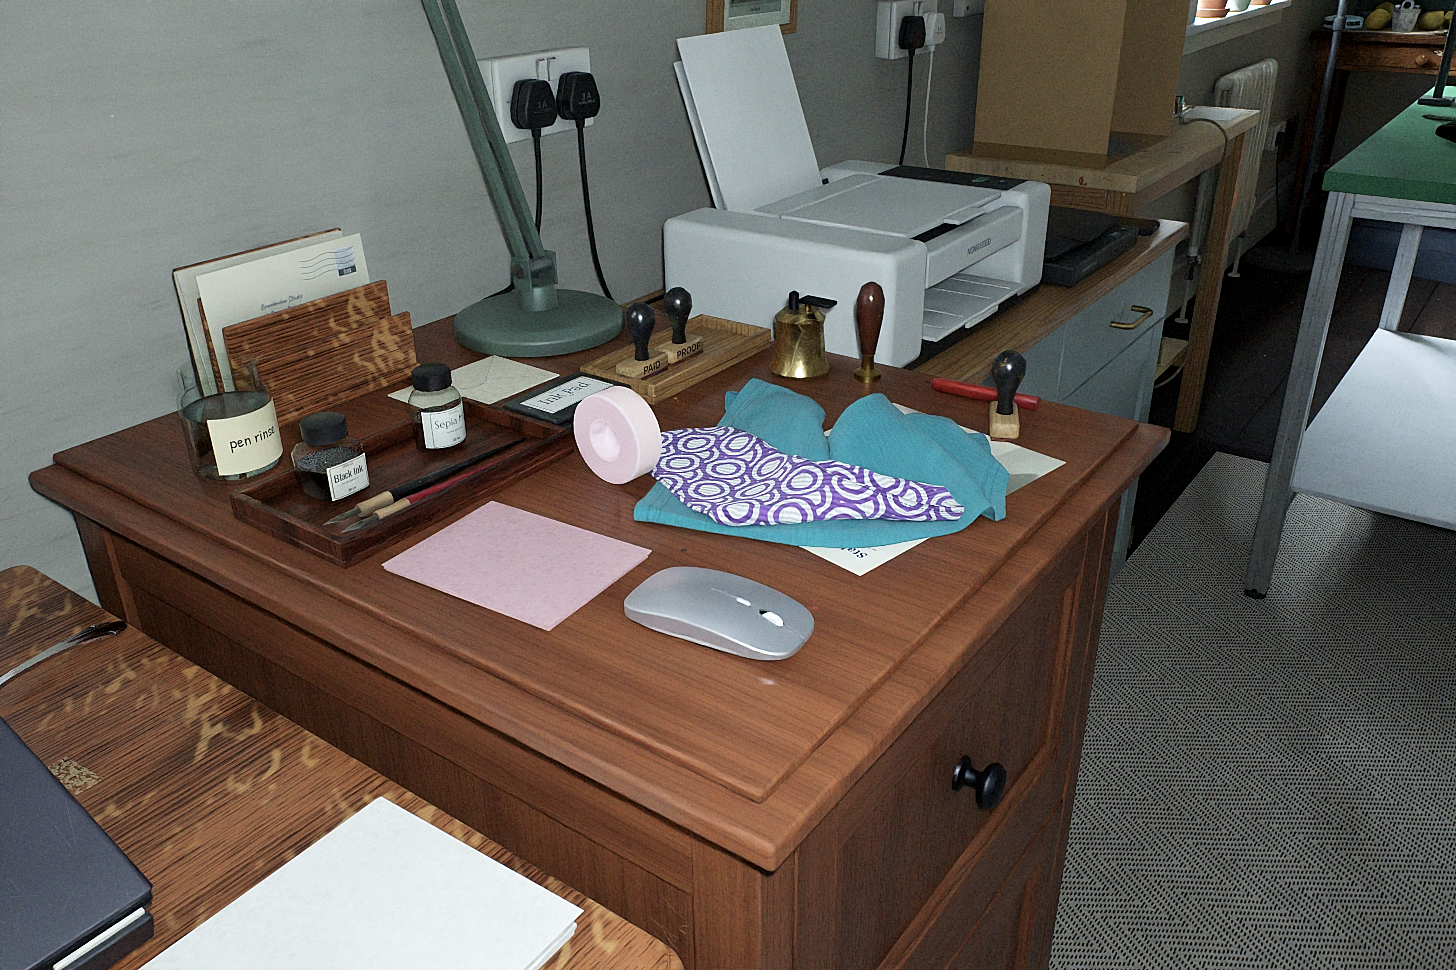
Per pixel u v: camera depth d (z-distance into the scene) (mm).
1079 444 914
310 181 1109
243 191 1057
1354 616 2121
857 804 676
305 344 976
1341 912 1505
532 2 1275
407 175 1199
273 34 1042
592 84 1297
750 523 790
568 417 946
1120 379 1800
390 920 579
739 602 674
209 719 749
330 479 813
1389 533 2393
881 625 690
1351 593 2190
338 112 1115
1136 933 1480
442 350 1133
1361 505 2039
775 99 1478
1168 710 1884
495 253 1324
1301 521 2445
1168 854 1601
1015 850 1002
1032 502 828
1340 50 4214
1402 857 1589
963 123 2203
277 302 997
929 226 1282
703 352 1096
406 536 793
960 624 704
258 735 734
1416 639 2052
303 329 996
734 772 575
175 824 663
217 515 830
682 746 594
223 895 615
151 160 982
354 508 806
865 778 676
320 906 588
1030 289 1496
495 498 847
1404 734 1821
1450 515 1987
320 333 1011
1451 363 2627
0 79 875
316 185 1116
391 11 1134
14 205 905
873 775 685
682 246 1317
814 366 1045
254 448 864
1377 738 1814
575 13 1330
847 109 1856
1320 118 3946
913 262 1201
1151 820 1660
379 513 792
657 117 1491
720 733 603
